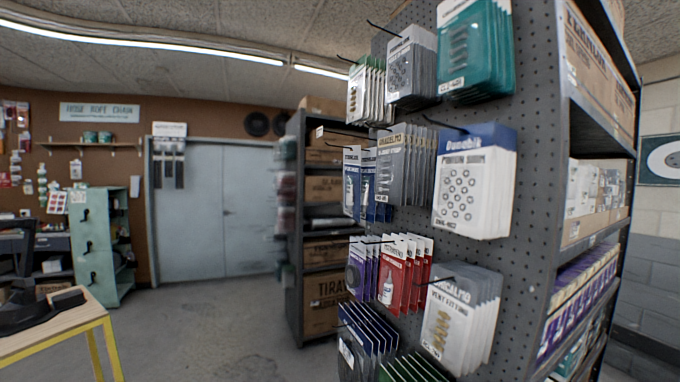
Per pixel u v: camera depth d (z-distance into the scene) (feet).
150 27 4.138
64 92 6.759
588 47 1.378
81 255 6.360
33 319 2.236
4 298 5.692
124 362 4.768
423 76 1.602
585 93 1.346
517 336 1.175
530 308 1.124
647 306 4.266
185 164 9.367
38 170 6.605
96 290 6.613
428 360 1.833
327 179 6.210
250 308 8.085
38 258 6.418
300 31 4.782
